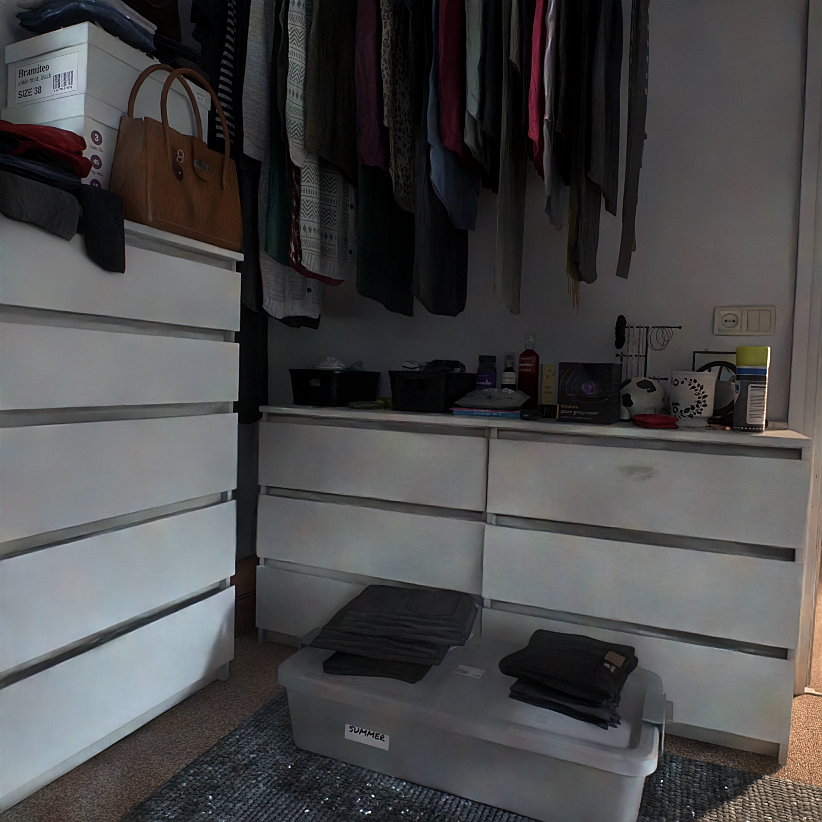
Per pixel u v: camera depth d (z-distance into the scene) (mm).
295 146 1671
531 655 1331
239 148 1781
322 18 1689
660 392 1647
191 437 1497
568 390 1601
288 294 1912
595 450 1495
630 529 1488
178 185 1397
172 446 1442
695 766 1355
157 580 1418
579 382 1588
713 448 1428
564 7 1427
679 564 1423
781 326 1696
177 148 1398
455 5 1514
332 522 1791
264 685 1666
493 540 1592
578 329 1908
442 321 2077
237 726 1456
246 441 2353
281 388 2331
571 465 1518
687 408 1568
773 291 1702
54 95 1364
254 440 2385
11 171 1097
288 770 1301
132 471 1339
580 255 1418
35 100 1389
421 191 1582
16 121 1397
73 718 1229
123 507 1321
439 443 1657
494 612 1605
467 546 1636
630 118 1461
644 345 1836
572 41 1585
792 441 1334
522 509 1569
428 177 1621
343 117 1802
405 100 1695
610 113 1559
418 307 2108
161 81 1503
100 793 1211
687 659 1430
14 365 1087
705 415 1564
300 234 1737
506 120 1544
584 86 1412
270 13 1751
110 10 1372
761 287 1713
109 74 1374
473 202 1892
